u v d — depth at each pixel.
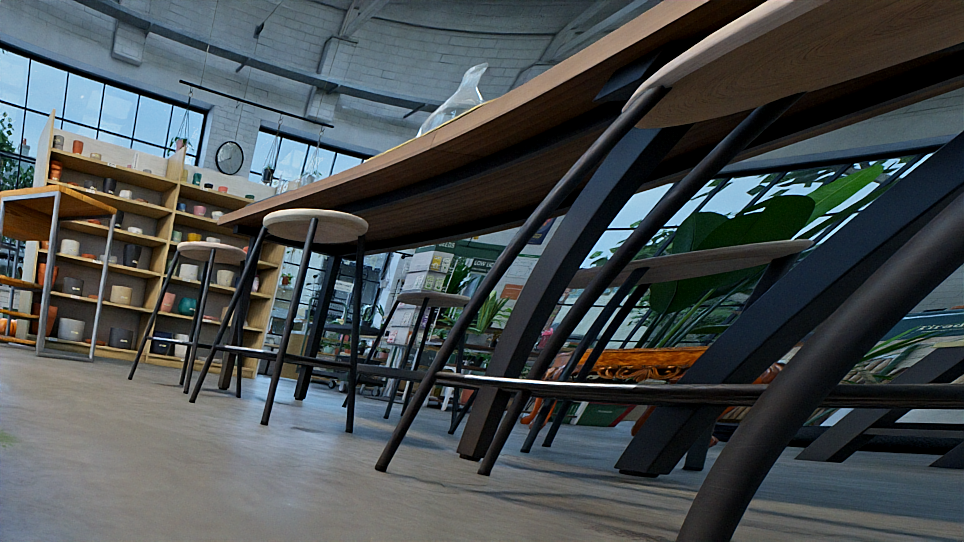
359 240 1.655
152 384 2.510
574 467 1.717
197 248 2.286
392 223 2.297
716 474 0.783
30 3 6.069
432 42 7.330
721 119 1.630
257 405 2.261
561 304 9.230
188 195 4.937
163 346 5.045
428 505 0.862
